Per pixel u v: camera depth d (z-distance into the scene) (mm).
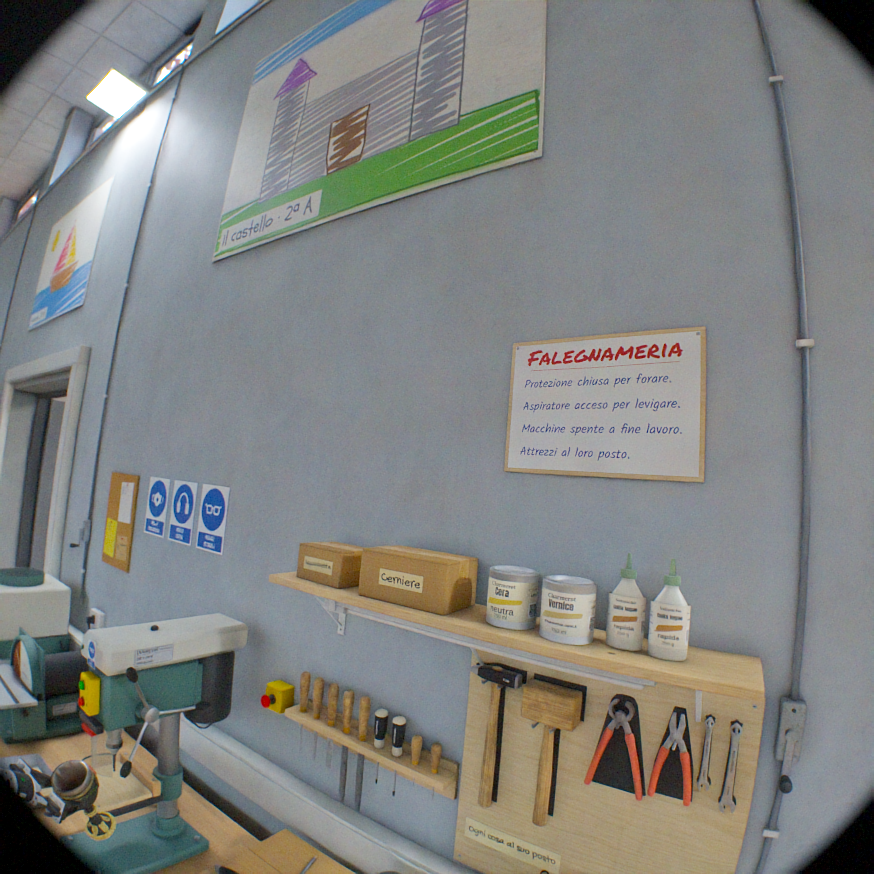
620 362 1060
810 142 903
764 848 754
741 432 919
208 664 1352
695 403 966
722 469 928
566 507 1084
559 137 1230
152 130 2791
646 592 969
